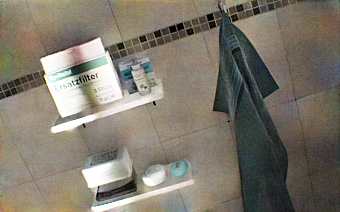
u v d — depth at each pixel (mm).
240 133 1266
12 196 1373
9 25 1153
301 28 1216
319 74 1276
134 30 1187
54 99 1164
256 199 1396
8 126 1273
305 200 1460
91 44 1121
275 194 1294
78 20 1164
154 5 1163
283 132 1345
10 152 1308
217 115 1305
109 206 1233
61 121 1150
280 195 1360
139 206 1417
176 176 1236
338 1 1190
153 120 1297
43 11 1146
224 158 1366
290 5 1188
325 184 1439
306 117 1330
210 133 1328
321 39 1233
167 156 1349
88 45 1121
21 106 1250
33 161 1325
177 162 1291
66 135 1297
